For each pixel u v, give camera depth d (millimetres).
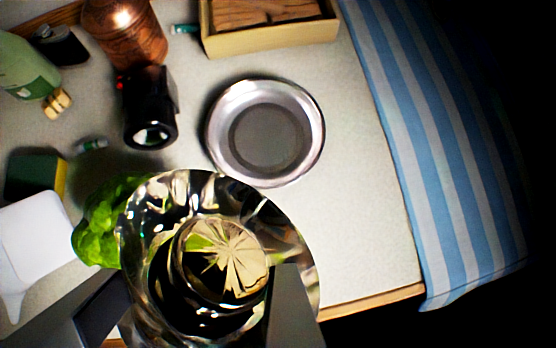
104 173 422
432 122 423
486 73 443
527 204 385
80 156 430
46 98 461
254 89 436
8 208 321
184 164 421
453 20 473
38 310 371
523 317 915
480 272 361
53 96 428
